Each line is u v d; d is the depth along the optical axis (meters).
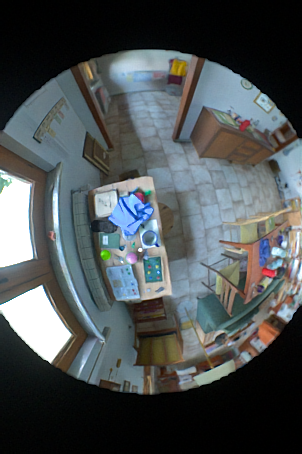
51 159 0.455
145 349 0.777
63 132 0.506
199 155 1.330
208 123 0.813
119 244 0.744
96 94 0.807
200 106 0.716
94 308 0.647
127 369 0.366
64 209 0.630
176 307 1.417
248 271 0.812
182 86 1.336
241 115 0.607
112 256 0.750
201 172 1.514
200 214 1.487
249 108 0.378
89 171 1.087
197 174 1.512
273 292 0.613
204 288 1.439
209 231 1.477
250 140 0.720
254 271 0.710
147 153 1.524
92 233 0.757
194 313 1.415
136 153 1.524
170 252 1.465
